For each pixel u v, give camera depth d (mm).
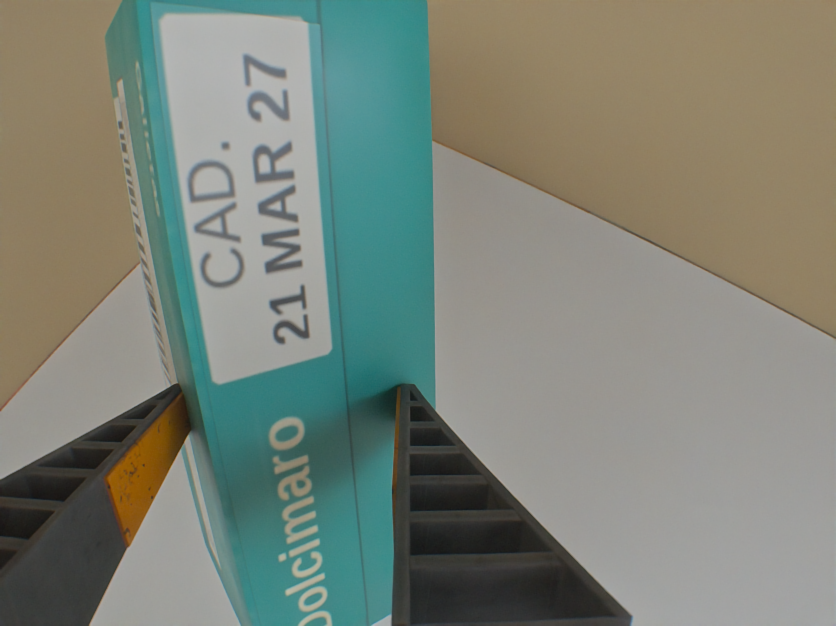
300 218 125
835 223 376
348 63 121
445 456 121
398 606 77
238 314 123
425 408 142
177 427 147
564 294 439
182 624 287
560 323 424
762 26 306
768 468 379
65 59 265
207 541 206
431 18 418
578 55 384
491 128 474
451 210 472
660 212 453
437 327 409
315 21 113
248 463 136
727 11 311
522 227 472
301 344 134
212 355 122
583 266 457
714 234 442
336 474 153
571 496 353
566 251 464
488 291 432
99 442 122
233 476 134
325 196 126
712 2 311
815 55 302
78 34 265
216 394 125
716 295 459
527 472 359
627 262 466
